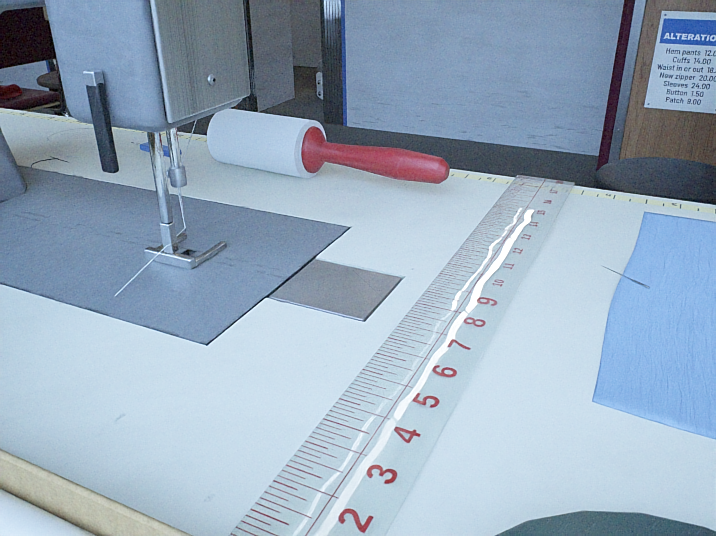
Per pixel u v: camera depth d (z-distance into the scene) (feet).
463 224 1.614
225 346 1.143
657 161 4.963
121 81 1.147
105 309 1.263
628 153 6.800
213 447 0.915
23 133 2.439
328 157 1.862
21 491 0.743
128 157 2.149
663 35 6.195
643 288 1.301
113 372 1.078
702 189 4.408
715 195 4.304
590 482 0.848
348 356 1.111
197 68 1.197
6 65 7.054
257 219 1.659
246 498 0.831
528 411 0.977
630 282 1.324
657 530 0.712
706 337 1.143
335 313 1.241
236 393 1.024
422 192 1.819
